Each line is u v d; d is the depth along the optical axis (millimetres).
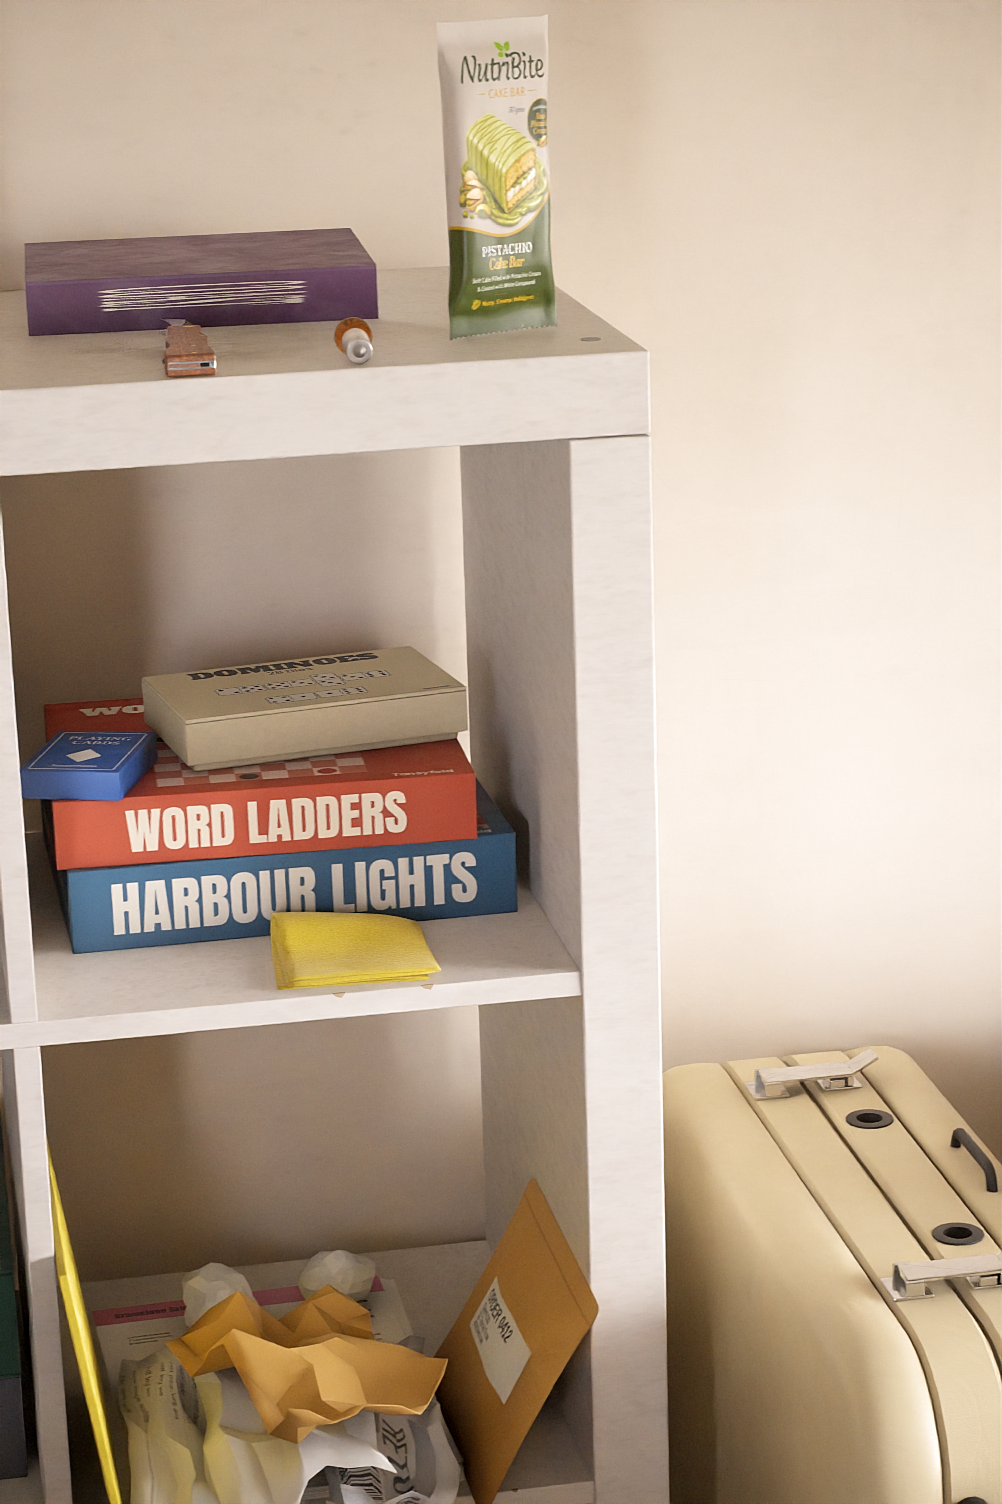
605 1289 2178
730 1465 2363
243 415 1981
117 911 2173
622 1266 2175
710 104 2419
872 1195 2278
